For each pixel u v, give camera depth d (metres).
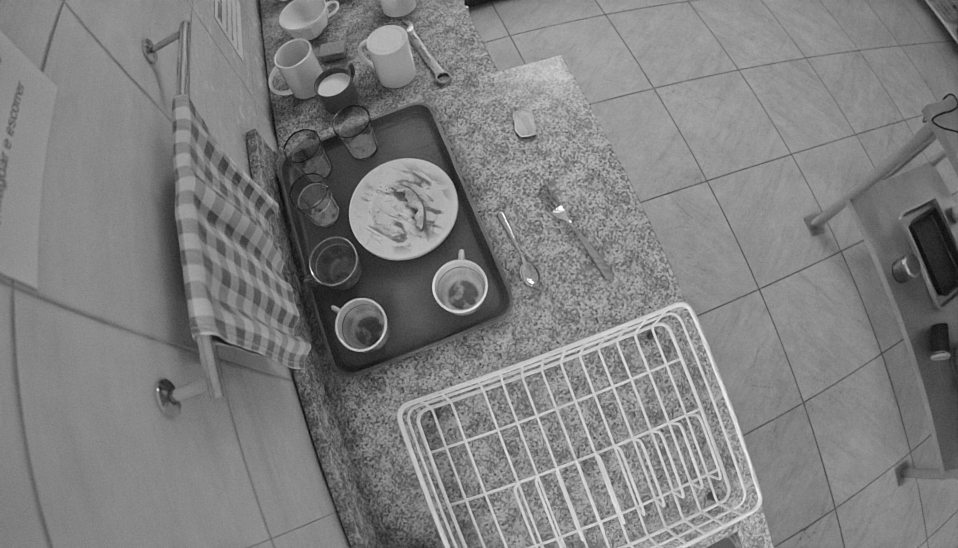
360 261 0.815
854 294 1.727
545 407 0.784
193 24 0.659
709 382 0.786
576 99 0.925
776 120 1.931
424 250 0.824
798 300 1.728
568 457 0.763
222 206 0.479
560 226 0.859
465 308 0.815
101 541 0.226
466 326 0.816
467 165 0.892
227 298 0.458
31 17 0.247
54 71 0.289
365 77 1.070
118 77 0.409
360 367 0.802
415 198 0.847
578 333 0.812
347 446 0.773
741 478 0.673
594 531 0.731
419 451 0.698
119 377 0.321
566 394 0.788
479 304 0.760
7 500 0.160
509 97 0.928
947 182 1.858
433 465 0.741
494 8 2.102
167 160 0.506
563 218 0.852
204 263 0.415
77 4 0.322
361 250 0.854
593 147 0.897
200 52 0.677
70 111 0.315
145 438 0.327
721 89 1.971
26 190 0.247
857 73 2.018
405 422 0.782
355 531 0.655
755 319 1.715
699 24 2.073
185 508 0.341
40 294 0.249
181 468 0.361
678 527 0.727
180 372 0.420
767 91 1.972
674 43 2.038
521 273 0.834
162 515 0.306
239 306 0.482
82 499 0.227
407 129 0.913
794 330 1.700
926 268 1.441
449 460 0.766
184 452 0.376
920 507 1.477
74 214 0.309
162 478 0.328
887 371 1.640
